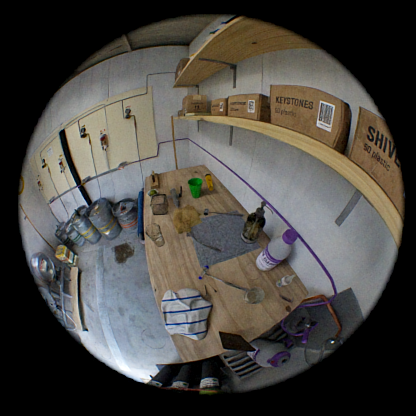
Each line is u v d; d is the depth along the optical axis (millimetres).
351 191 152
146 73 591
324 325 138
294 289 318
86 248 1117
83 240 1149
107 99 577
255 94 174
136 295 867
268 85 246
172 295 310
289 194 369
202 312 265
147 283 1003
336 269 194
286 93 112
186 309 272
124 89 617
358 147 54
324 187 234
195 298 308
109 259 1111
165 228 548
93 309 505
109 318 525
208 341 200
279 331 377
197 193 687
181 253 459
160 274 381
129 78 541
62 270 481
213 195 744
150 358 294
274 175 412
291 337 301
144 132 1088
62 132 381
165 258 435
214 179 887
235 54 185
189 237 519
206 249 474
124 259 1164
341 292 141
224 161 742
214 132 741
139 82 643
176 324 225
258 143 432
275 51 105
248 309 290
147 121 1017
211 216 610
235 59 228
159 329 627
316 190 263
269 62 165
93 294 664
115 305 690
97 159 962
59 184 710
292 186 348
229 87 419
